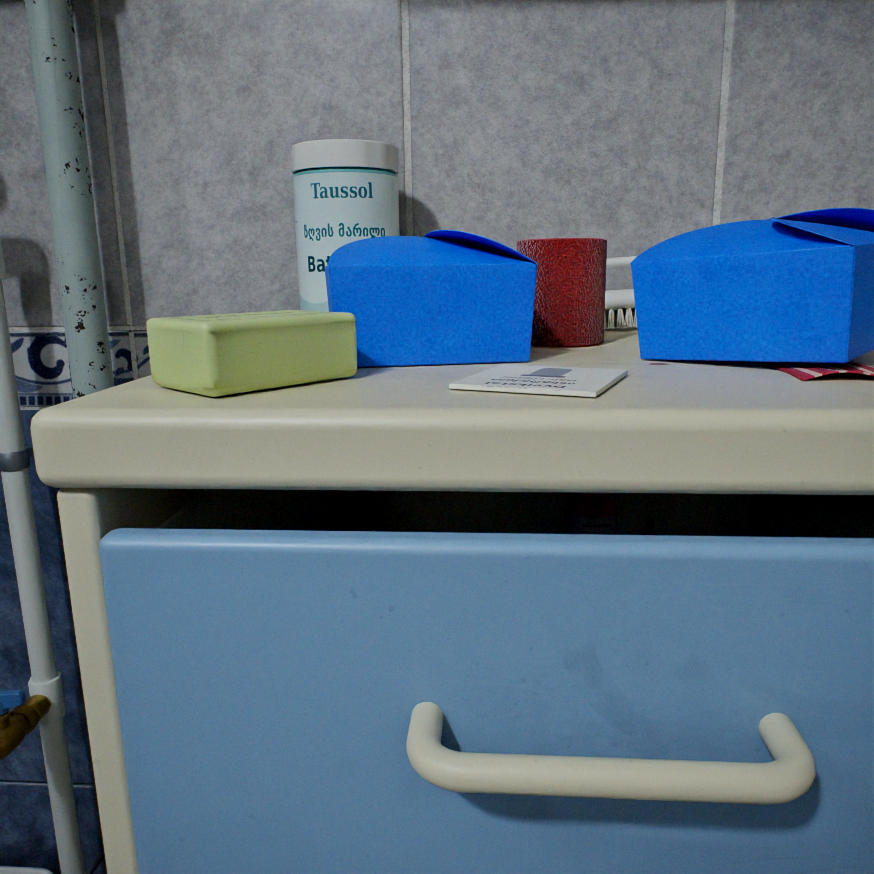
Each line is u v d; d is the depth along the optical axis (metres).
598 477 0.248
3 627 0.736
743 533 0.613
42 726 0.686
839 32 0.565
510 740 0.270
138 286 0.649
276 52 0.598
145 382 0.320
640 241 0.609
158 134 0.619
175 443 0.256
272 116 0.609
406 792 0.278
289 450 0.254
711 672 0.258
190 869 0.294
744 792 0.228
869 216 0.352
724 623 0.254
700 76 0.579
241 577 0.264
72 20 0.560
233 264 0.638
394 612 0.262
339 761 0.277
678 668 0.259
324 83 0.600
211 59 0.603
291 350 0.293
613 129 0.592
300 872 0.290
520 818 0.277
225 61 0.602
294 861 0.289
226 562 0.263
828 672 0.255
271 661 0.270
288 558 0.261
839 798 0.266
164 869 0.295
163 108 0.614
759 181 0.593
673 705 0.262
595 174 0.601
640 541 0.254
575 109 0.591
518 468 0.249
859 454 0.240
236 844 0.289
